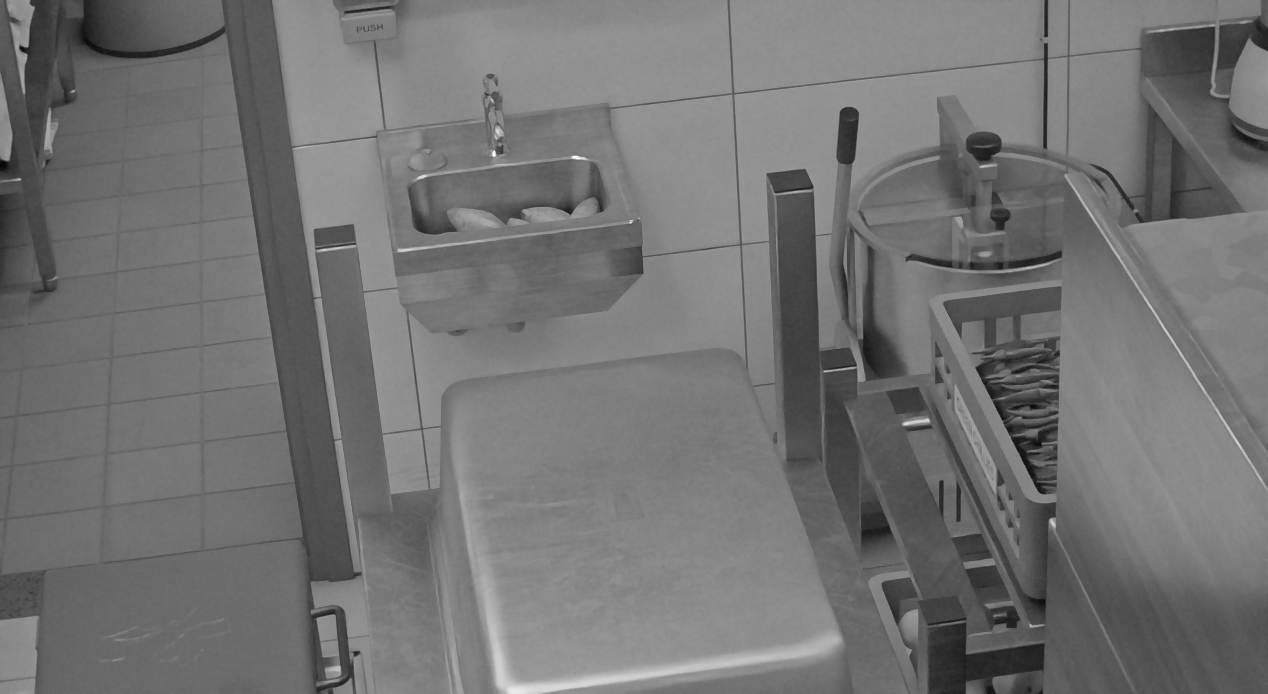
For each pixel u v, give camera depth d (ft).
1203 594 5.140
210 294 19.328
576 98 14.670
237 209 20.505
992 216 13.737
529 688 6.366
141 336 18.851
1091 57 14.994
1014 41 14.872
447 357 15.399
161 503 16.924
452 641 7.362
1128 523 5.634
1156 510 5.405
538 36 14.446
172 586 9.974
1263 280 5.530
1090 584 6.023
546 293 14.060
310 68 14.347
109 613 9.843
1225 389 4.982
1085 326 5.787
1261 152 14.110
